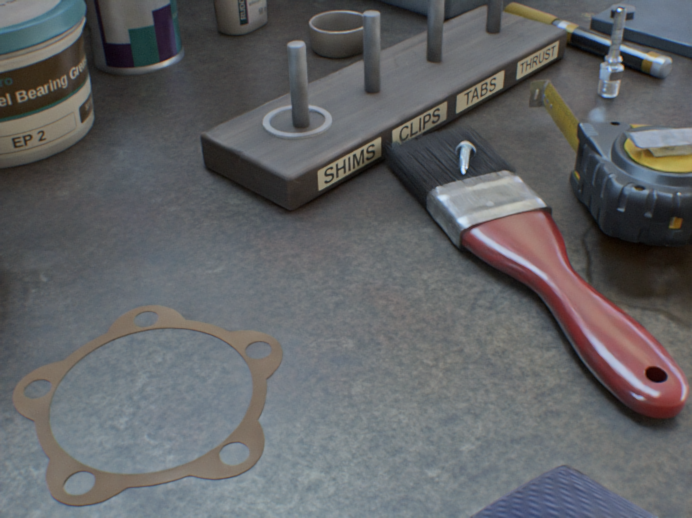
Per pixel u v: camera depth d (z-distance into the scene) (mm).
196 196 454
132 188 462
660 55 558
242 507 288
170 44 592
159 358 350
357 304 376
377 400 328
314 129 466
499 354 347
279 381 337
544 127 508
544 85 497
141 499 291
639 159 397
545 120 516
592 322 340
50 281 395
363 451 307
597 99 538
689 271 388
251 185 452
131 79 582
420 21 657
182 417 323
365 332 360
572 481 282
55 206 449
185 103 548
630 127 424
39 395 334
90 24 578
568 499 269
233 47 623
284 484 295
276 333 361
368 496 290
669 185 385
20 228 433
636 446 305
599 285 382
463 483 294
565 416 318
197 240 420
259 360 347
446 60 539
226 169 462
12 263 408
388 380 336
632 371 317
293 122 468
